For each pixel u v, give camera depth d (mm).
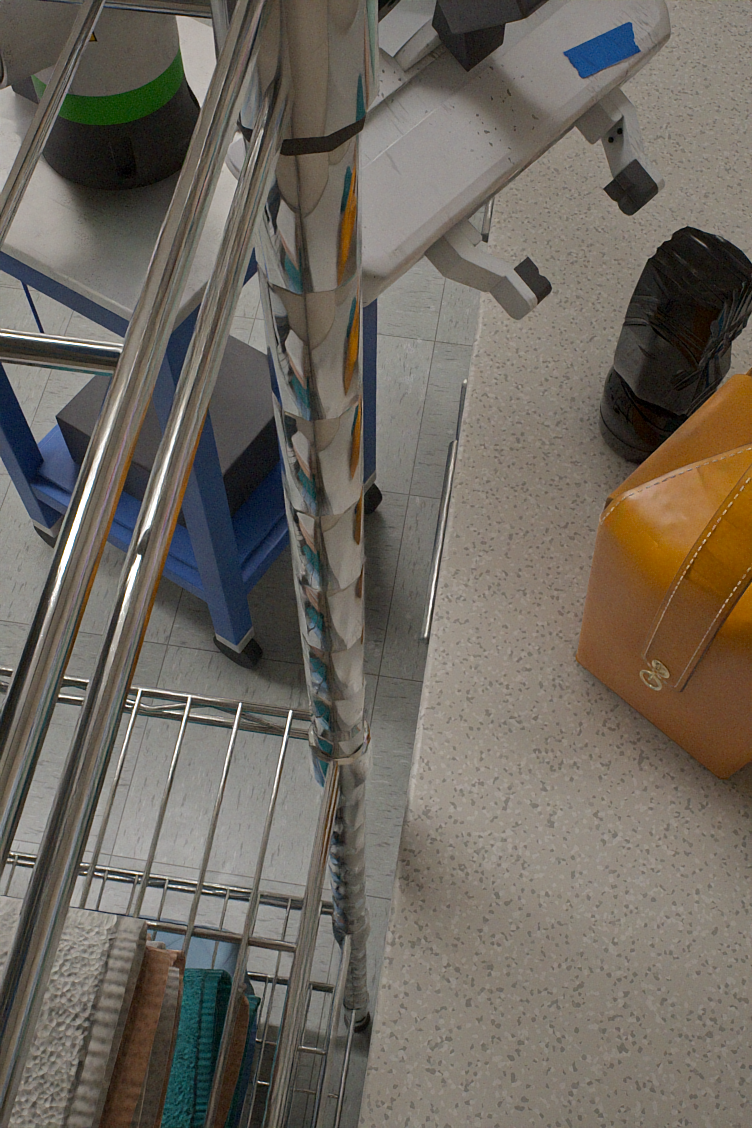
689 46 924
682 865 608
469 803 623
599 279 805
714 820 620
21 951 140
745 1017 572
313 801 1546
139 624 162
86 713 154
